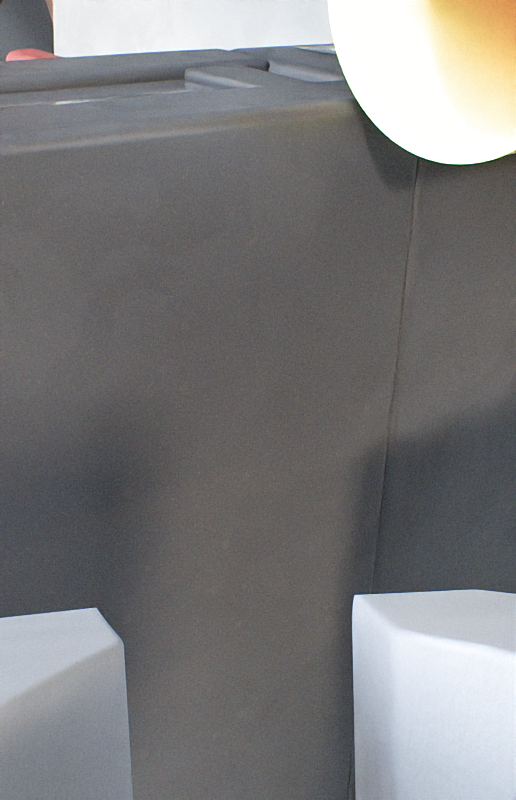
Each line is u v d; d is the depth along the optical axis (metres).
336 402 0.283
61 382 0.221
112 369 0.229
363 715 0.086
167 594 0.268
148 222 0.220
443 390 0.314
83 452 0.232
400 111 0.246
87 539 0.243
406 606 0.079
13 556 0.230
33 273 0.206
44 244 0.205
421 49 0.260
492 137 0.245
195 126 0.219
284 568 0.296
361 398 0.290
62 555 0.239
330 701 0.340
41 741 0.052
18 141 0.194
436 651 0.062
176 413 0.246
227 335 0.247
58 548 0.238
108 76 0.271
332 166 0.249
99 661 0.061
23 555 0.232
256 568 0.288
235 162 0.229
